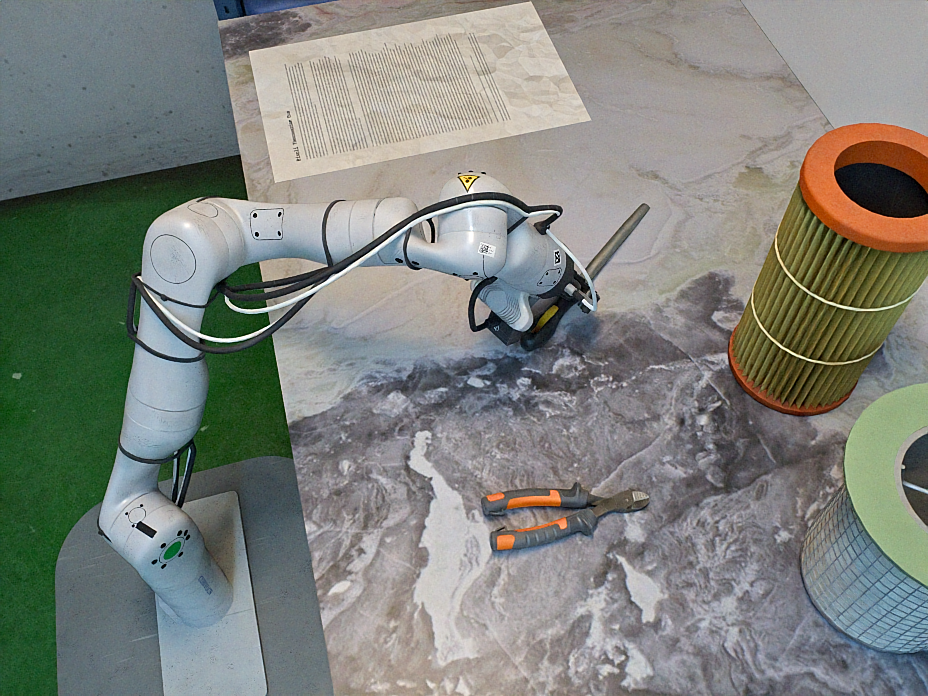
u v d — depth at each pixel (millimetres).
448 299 1181
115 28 2015
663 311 1165
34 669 1645
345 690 903
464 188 855
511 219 917
